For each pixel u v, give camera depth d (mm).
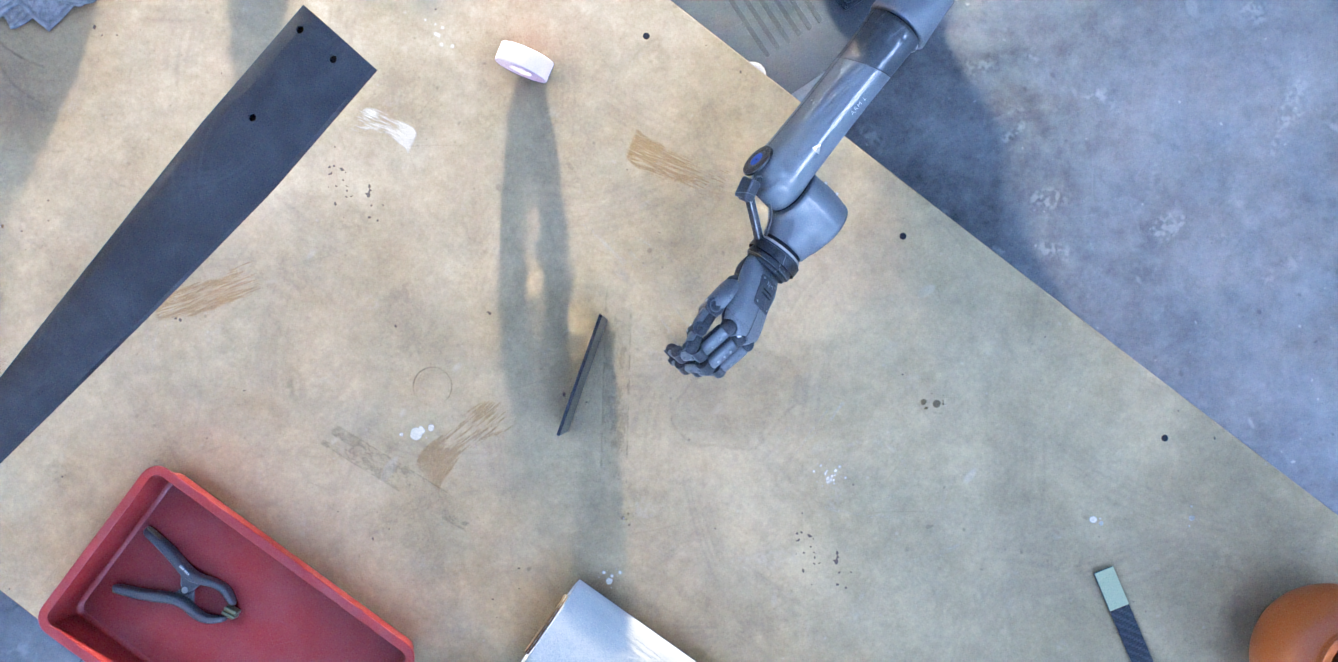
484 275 1779
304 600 1765
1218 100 2710
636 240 1780
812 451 1775
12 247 1778
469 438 1774
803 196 1632
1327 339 2700
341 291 1778
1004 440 1776
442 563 1771
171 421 1774
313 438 1774
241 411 1774
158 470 1698
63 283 1777
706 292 1779
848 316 1779
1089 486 1775
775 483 1774
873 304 1779
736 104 1784
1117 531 1773
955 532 1773
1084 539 1773
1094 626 1771
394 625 1769
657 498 1773
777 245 1643
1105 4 2714
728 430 1775
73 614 1752
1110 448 1776
